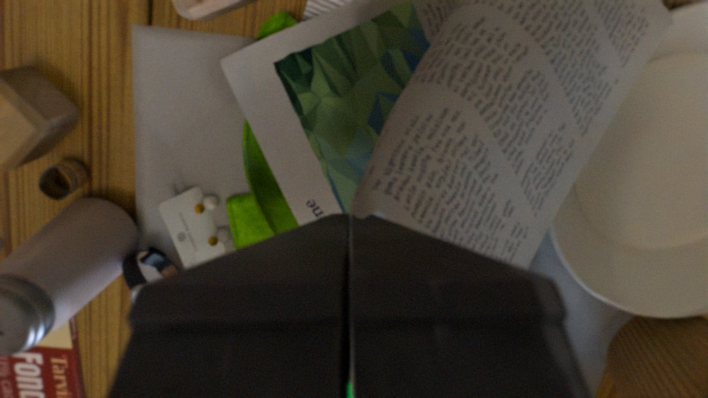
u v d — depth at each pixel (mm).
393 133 147
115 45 287
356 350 54
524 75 176
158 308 56
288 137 280
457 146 151
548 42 186
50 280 245
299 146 281
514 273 62
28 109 258
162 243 331
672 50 278
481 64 165
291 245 87
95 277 273
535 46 181
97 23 283
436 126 149
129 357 53
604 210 319
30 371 355
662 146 305
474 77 162
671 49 276
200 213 310
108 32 285
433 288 57
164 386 51
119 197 320
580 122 202
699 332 297
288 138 280
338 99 281
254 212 316
